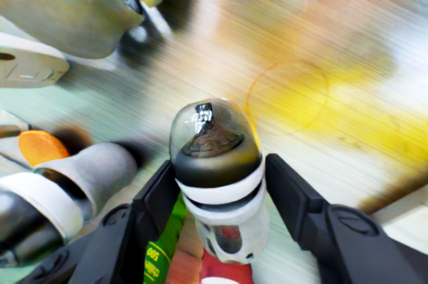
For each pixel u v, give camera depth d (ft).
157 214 0.205
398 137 0.311
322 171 0.376
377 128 0.312
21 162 0.660
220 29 0.303
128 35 0.347
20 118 0.545
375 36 0.258
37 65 0.348
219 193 0.189
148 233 0.187
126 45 0.357
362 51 0.270
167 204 0.241
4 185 0.228
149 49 0.349
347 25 0.260
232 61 0.321
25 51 0.300
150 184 0.209
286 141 0.365
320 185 0.392
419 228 0.336
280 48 0.294
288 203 0.183
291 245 0.503
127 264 0.164
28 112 0.523
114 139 0.486
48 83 0.431
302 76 0.305
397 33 0.251
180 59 0.343
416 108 0.285
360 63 0.277
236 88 0.342
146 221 0.185
